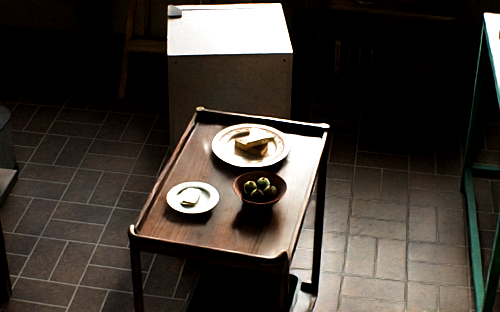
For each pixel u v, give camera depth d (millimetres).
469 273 3747
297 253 3849
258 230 2668
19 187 4216
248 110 3542
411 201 4171
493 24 3714
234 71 3453
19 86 5030
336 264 3791
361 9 4678
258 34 3558
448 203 4161
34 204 4107
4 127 4091
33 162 4394
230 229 2670
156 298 3599
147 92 4984
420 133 4670
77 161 4407
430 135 4656
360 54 4816
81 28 5060
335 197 4190
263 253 2580
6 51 5394
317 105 4891
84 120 4729
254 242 2621
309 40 4753
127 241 3897
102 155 4454
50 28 5467
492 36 3616
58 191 4195
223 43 3487
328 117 4788
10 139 4173
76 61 5286
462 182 4196
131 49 4717
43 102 4882
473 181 4313
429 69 4815
